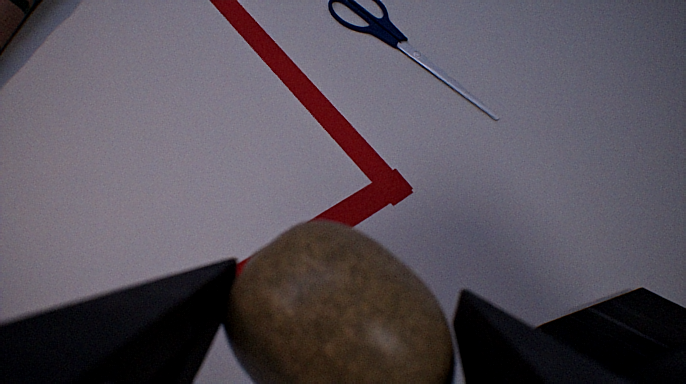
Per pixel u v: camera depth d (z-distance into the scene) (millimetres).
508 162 380
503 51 445
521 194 367
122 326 70
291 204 327
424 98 398
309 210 327
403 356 84
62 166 311
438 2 463
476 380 96
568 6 498
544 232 353
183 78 363
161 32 381
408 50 418
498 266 332
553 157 391
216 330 105
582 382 71
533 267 337
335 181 342
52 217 293
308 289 86
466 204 353
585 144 405
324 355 83
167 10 394
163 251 295
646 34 498
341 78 392
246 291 91
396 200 343
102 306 75
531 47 455
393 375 83
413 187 352
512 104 413
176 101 351
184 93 356
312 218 324
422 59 415
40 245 284
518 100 417
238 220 314
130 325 70
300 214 324
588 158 398
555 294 329
